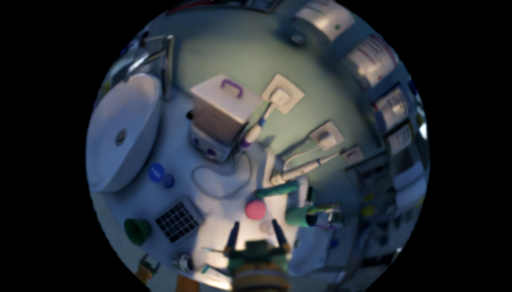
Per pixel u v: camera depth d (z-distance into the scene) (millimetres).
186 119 318
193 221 209
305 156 389
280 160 442
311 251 487
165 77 206
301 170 290
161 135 255
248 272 69
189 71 256
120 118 143
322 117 250
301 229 553
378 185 288
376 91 112
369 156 247
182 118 311
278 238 155
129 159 104
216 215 258
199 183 271
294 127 315
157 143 241
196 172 279
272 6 55
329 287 722
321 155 352
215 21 103
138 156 135
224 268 188
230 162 341
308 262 409
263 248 102
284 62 180
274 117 315
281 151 420
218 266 185
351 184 392
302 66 173
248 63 207
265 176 380
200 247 194
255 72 223
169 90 267
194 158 290
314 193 439
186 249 172
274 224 204
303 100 239
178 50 179
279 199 369
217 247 216
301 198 418
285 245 131
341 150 195
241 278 59
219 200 280
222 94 166
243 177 342
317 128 283
